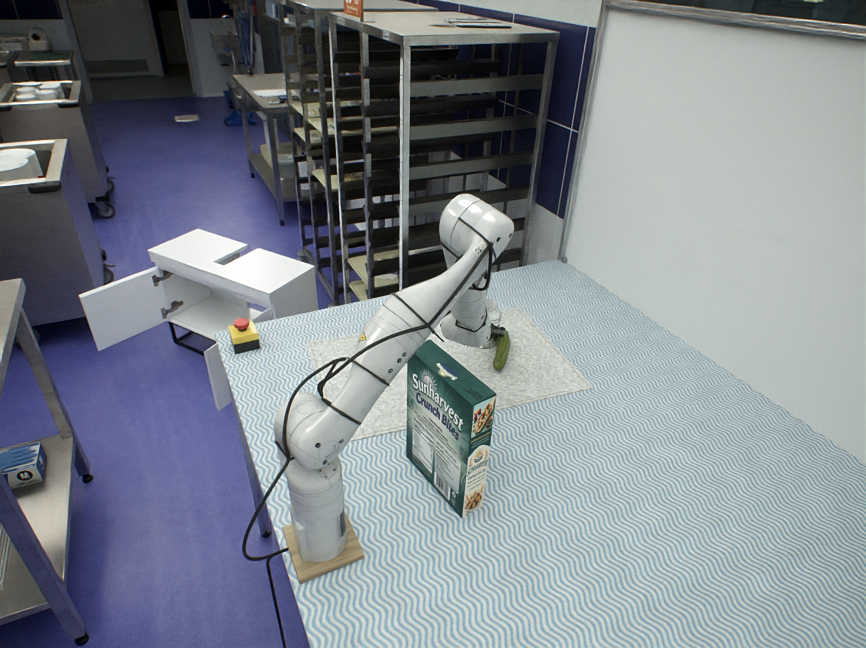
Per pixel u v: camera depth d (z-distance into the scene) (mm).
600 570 1042
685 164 1546
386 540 1080
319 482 921
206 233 2973
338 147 2495
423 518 1125
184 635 1797
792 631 958
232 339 1532
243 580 1960
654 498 1187
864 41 1114
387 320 875
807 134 1247
